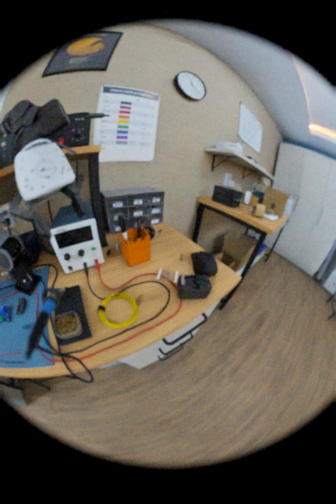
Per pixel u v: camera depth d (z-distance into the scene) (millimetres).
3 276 208
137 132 483
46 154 117
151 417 280
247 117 745
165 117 498
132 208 661
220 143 662
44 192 127
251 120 791
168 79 326
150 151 581
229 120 696
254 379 471
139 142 522
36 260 306
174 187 799
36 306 193
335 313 575
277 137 1277
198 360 686
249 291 1272
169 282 344
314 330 647
